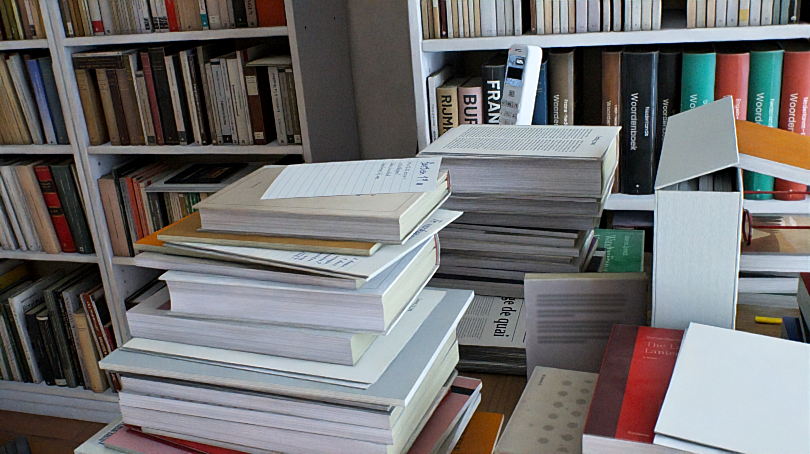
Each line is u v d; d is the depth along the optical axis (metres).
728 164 0.621
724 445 0.507
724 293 0.657
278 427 0.632
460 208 0.959
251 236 0.666
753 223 1.081
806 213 1.187
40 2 1.817
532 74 1.164
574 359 0.747
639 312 0.720
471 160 0.933
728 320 0.663
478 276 0.959
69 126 1.914
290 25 1.653
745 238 1.020
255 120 1.770
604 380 0.601
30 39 1.876
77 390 2.235
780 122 1.164
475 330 0.871
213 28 1.721
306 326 0.634
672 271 0.665
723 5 1.129
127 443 0.696
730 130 0.708
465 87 1.303
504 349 0.835
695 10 1.142
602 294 0.720
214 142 1.820
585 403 0.613
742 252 0.994
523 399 0.625
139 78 1.821
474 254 0.961
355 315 0.622
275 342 0.642
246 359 0.646
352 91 1.959
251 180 0.737
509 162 0.918
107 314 2.153
